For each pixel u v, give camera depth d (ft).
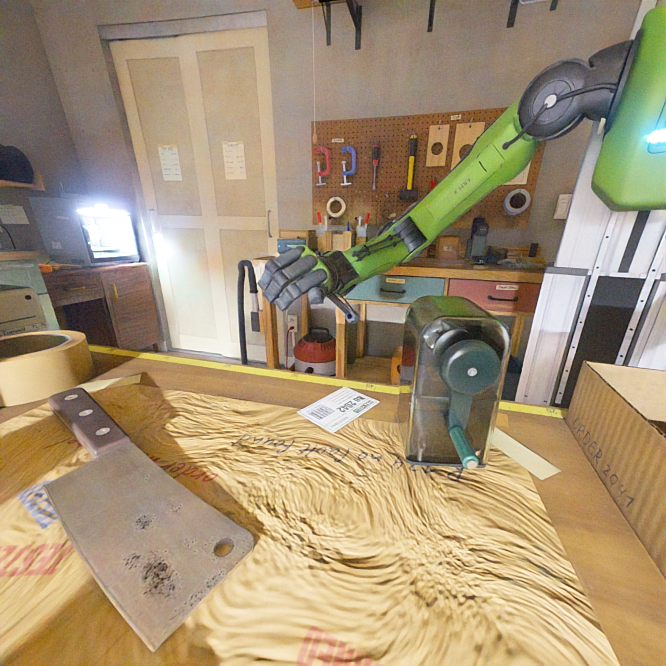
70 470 0.810
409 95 5.500
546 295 2.404
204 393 1.177
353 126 5.786
